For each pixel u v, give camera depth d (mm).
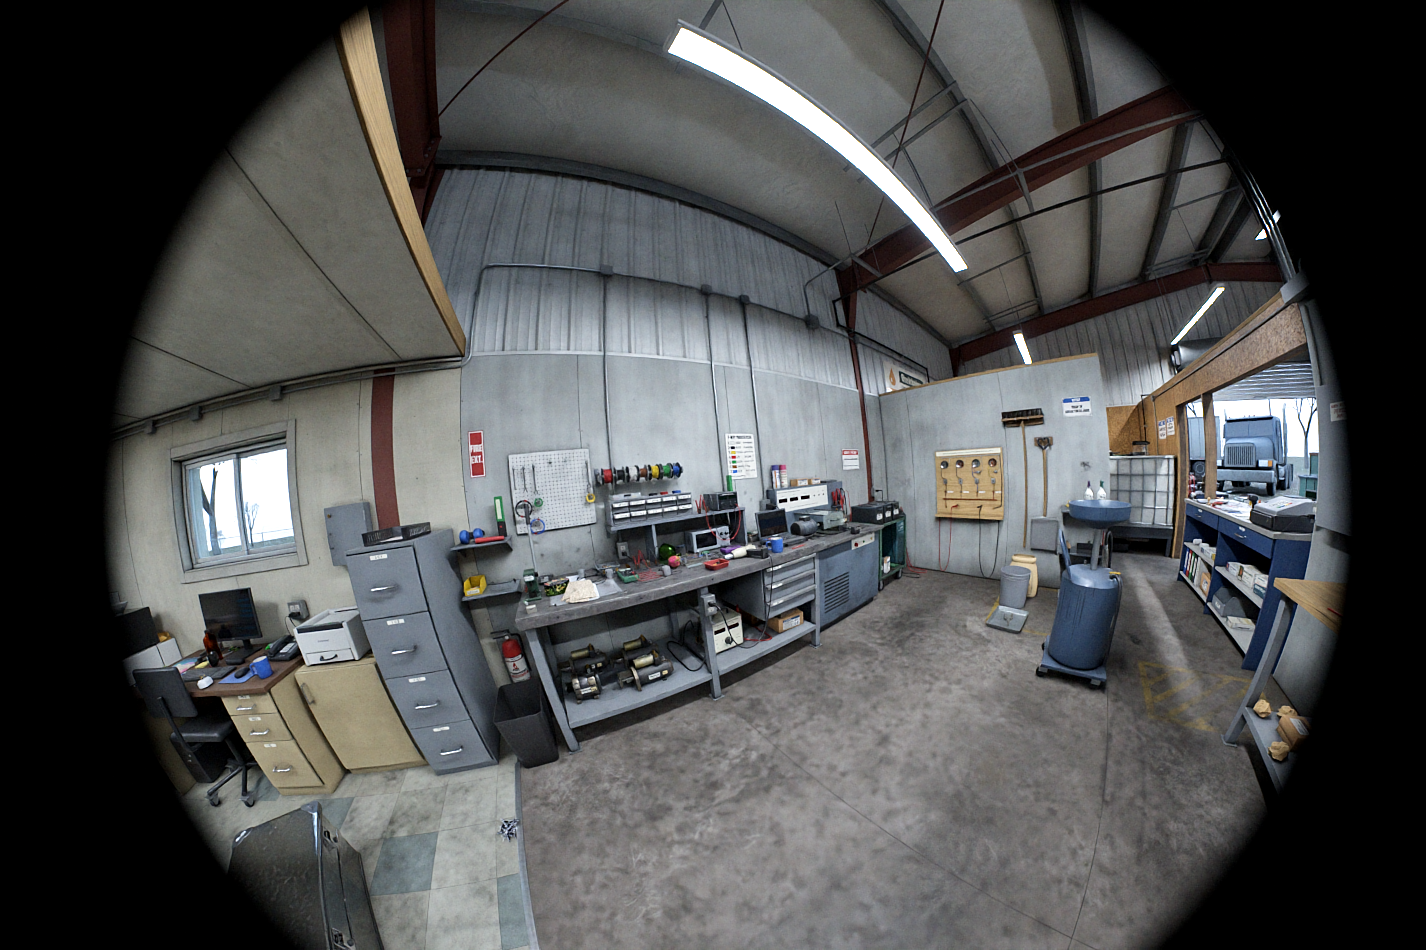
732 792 1059
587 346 1899
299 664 625
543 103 897
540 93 811
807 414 3062
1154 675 729
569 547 1896
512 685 1365
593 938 372
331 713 641
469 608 1513
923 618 2397
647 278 2056
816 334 3174
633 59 755
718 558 2025
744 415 2629
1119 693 801
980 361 5415
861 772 1061
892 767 1043
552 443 1811
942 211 2060
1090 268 2335
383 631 837
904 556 3436
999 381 2487
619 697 1529
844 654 2110
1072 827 391
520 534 1718
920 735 1186
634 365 2082
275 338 448
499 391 1593
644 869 670
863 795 933
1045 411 2133
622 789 1065
